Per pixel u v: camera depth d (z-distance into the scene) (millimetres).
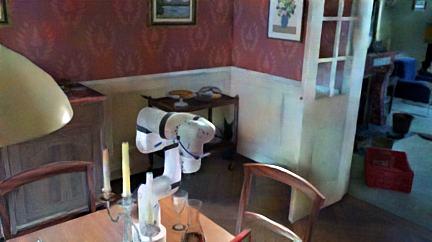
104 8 3316
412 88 6312
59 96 919
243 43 4202
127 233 1225
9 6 2819
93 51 3340
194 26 3900
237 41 4270
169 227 1667
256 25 4015
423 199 3580
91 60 3347
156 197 1435
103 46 3387
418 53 7437
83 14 3214
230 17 4234
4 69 821
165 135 1257
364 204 3451
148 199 1092
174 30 3814
